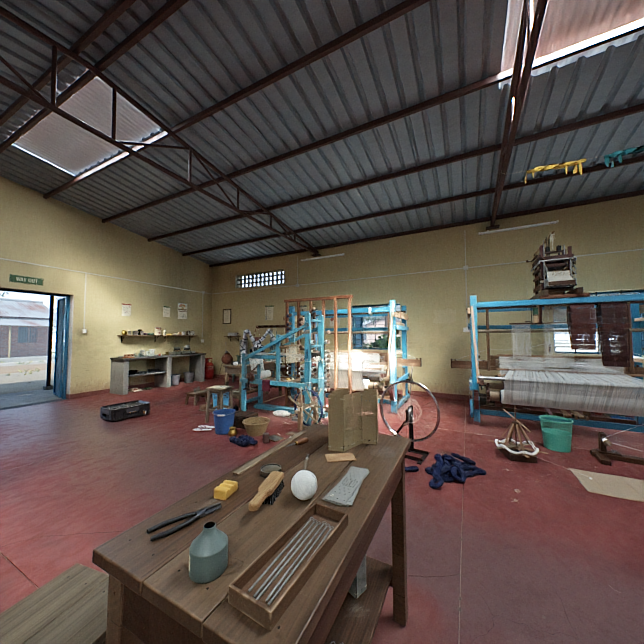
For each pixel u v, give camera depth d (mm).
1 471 2698
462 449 3164
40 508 2109
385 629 1228
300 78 3031
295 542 653
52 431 3827
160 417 4454
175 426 4001
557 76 2893
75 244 5952
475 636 1202
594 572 1530
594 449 3061
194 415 4557
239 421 3913
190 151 3961
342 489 874
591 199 4775
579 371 3664
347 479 939
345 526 706
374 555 1636
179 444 3329
